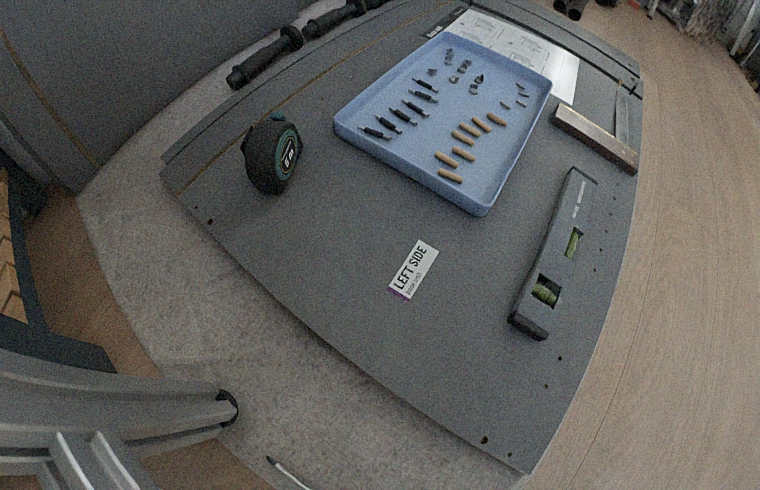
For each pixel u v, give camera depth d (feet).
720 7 2.421
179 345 0.882
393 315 0.919
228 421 0.744
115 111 1.139
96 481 0.171
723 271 1.092
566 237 0.997
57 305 0.872
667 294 1.033
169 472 0.673
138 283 0.964
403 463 0.765
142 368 0.830
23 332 0.435
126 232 1.056
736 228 1.245
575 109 1.419
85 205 1.099
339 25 1.770
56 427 0.177
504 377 0.839
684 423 0.754
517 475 0.739
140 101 1.242
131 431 0.328
